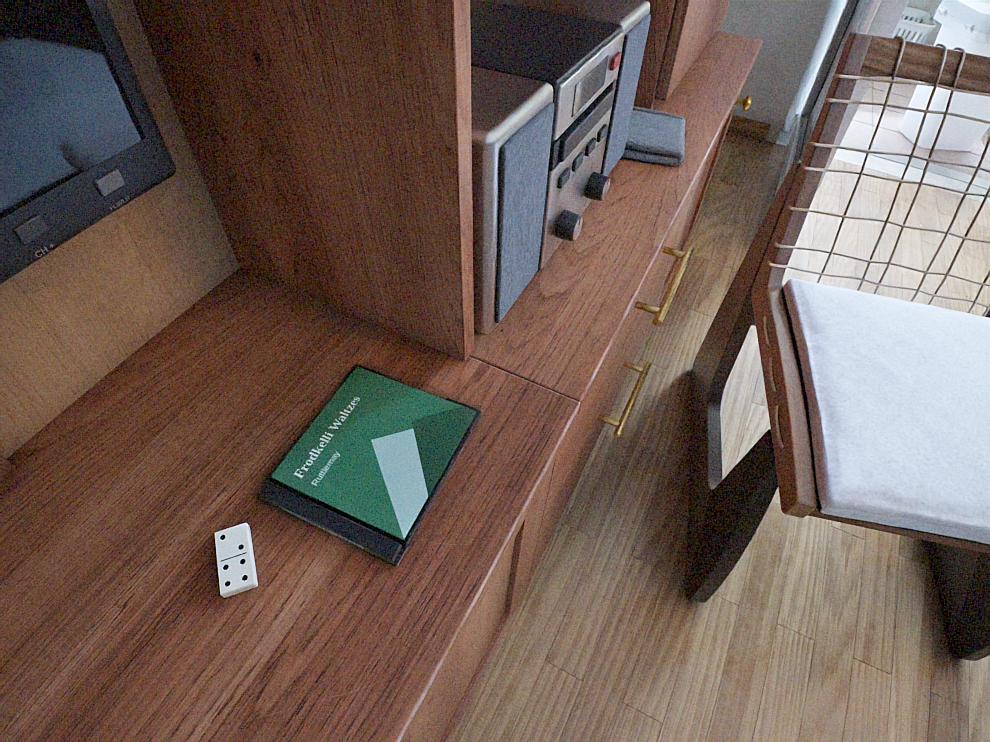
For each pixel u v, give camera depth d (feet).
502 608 2.362
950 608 2.922
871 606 3.037
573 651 2.902
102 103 0.975
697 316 4.658
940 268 5.177
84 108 0.949
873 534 3.337
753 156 6.580
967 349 2.351
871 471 1.921
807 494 1.977
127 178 1.081
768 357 2.600
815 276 5.045
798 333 2.533
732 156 6.564
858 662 2.834
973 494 1.854
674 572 3.193
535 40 1.547
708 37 3.218
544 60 1.440
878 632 2.937
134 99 1.030
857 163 6.552
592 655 2.888
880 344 2.360
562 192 1.710
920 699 2.692
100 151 1.007
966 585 2.844
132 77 1.009
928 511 1.839
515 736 2.631
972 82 2.248
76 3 0.864
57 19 0.849
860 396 2.165
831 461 1.985
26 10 0.802
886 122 7.420
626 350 2.840
